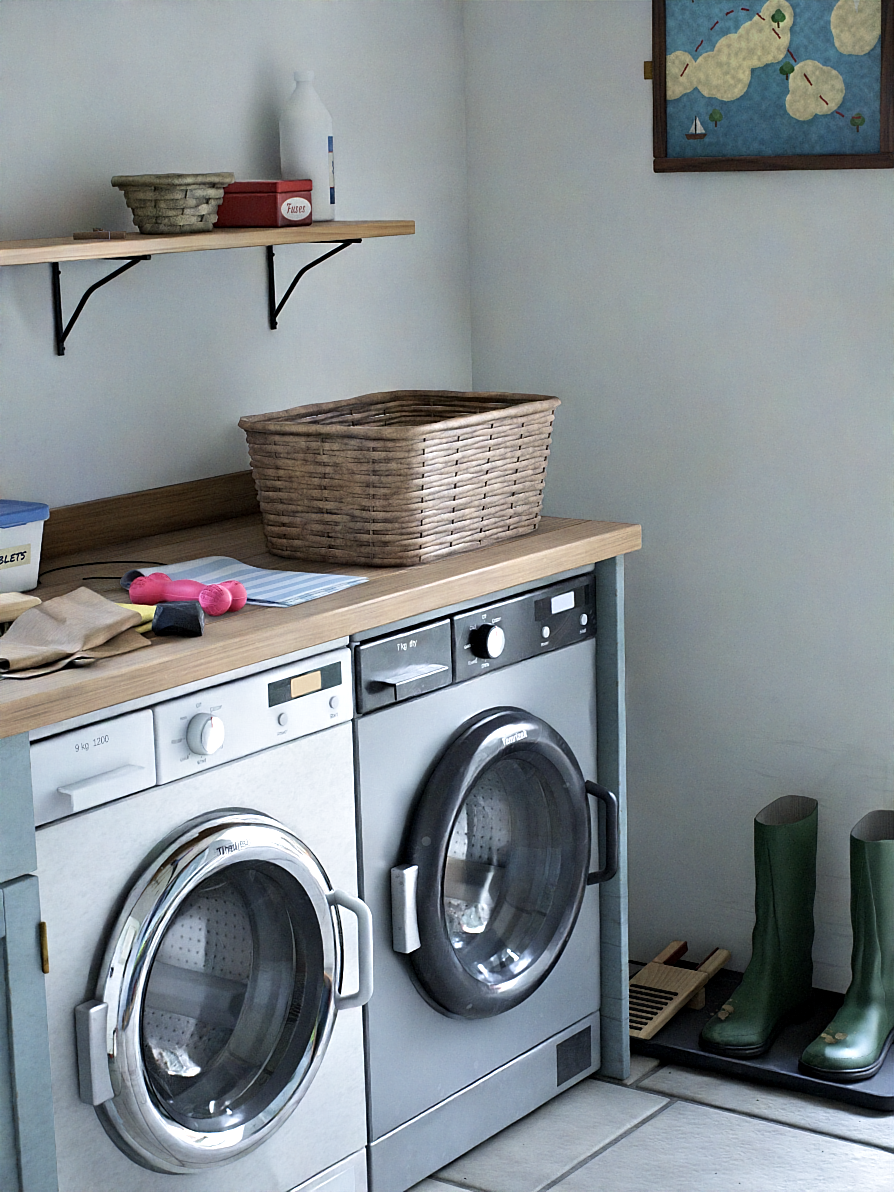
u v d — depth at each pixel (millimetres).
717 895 4098
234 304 3668
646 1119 3559
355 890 3121
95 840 2701
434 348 4113
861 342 3748
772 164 3762
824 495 3836
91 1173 2748
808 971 3893
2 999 2570
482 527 3347
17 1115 2598
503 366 4170
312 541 3268
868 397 3758
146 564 3294
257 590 3037
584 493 4115
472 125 4118
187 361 3591
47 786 2623
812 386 3814
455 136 4105
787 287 3809
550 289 4082
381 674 3117
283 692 2950
